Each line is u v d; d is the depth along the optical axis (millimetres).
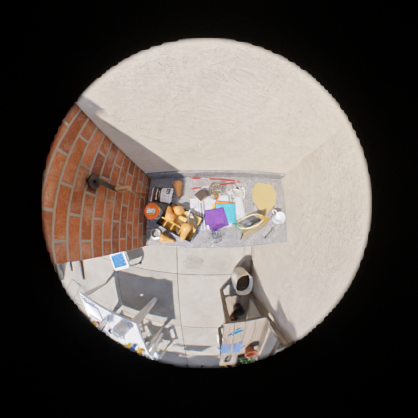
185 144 550
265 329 621
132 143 492
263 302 961
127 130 398
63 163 194
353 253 211
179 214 756
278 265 857
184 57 149
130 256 1596
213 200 858
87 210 330
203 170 826
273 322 615
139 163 694
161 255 1604
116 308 1339
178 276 1533
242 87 245
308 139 408
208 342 1205
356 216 228
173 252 1613
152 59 135
